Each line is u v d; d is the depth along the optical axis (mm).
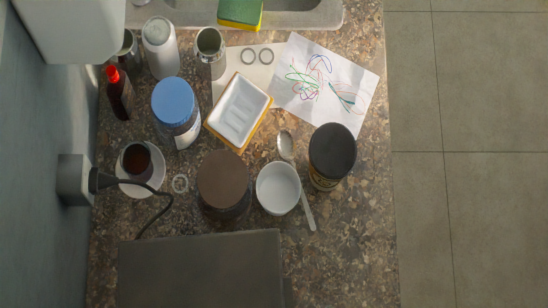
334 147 1351
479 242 2361
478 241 2362
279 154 1493
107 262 1418
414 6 2620
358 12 1598
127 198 1458
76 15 957
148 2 1588
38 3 928
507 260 2344
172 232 1439
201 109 1520
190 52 1560
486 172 2434
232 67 1551
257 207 1458
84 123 1394
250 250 1111
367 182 1479
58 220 1200
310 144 1349
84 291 1398
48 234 1138
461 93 2520
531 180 2429
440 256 2344
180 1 1785
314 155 1347
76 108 1327
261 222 1449
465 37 2587
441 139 2467
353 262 1428
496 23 2606
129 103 1461
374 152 1499
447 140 2466
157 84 1390
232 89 1492
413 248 2350
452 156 2449
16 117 976
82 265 1380
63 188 1180
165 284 1092
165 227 1442
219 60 1457
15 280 974
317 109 1525
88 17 962
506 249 2355
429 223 2376
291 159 1480
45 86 1119
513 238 2367
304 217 1454
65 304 1249
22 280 1005
